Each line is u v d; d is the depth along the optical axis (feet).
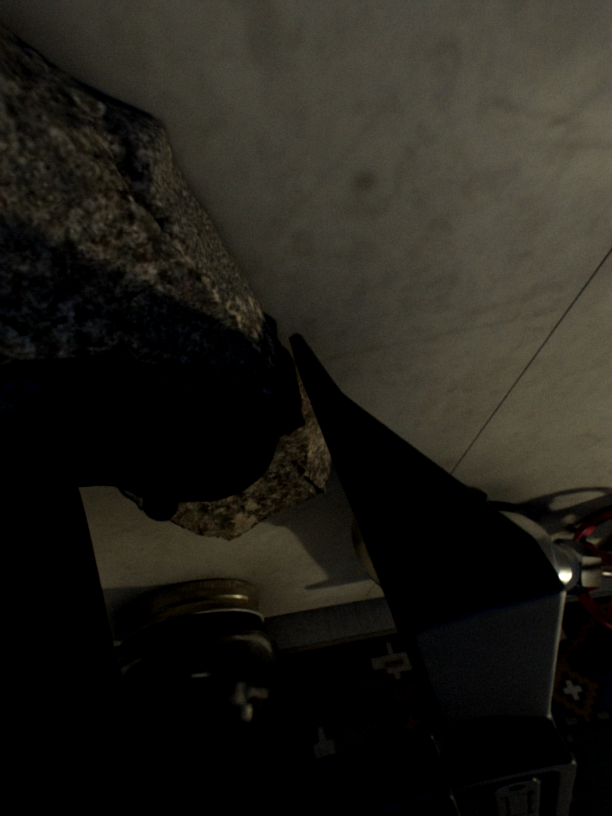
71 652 0.370
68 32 0.238
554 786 0.346
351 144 0.301
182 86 0.261
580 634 1.178
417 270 0.389
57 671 0.352
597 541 1.123
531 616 0.213
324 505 0.700
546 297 0.445
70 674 0.363
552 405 0.600
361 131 0.297
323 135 0.294
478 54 0.279
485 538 0.227
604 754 1.040
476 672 0.247
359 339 0.438
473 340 0.472
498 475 0.734
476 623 0.209
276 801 0.202
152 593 0.823
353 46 0.263
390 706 1.036
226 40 0.250
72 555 0.401
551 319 0.471
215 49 0.252
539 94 0.303
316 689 1.039
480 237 0.377
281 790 0.205
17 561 0.344
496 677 0.256
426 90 0.287
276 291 0.376
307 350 0.373
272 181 0.309
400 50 0.269
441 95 0.291
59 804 0.208
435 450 0.634
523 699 0.286
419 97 0.289
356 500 0.262
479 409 0.574
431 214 0.351
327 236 0.348
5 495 0.355
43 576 0.364
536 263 0.410
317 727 0.998
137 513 0.608
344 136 0.297
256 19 0.246
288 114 0.281
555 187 0.356
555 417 0.625
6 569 0.333
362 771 0.202
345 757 0.204
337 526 0.771
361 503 0.259
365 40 0.262
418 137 0.307
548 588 0.205
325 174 0.313
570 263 0.418
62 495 0.410
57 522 0.395
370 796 0.193
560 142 0.330
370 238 0.356
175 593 0.813
